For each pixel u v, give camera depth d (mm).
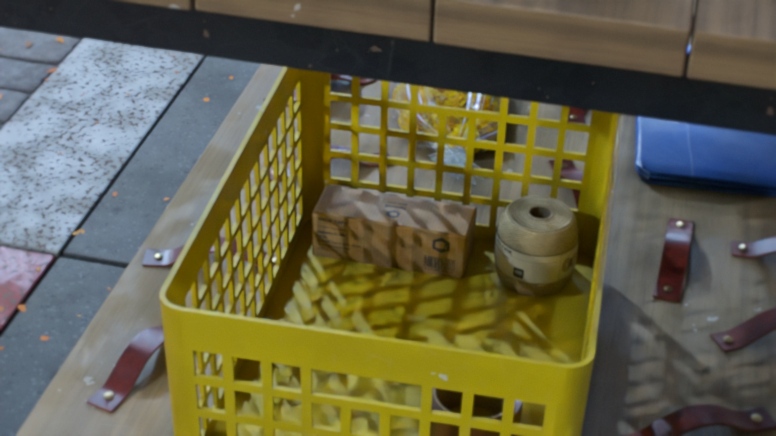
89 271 1861
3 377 1682
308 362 1097
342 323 1445
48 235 1924
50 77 2289
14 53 2360
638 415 1366
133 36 868
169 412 1349
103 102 2227
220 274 1267
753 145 1740
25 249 1906
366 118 1820
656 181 1707
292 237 1540
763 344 1462
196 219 1619
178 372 1132
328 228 1518
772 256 1593
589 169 1504
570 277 1503
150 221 1960
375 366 1086
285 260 1520
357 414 1333
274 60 854
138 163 2083
